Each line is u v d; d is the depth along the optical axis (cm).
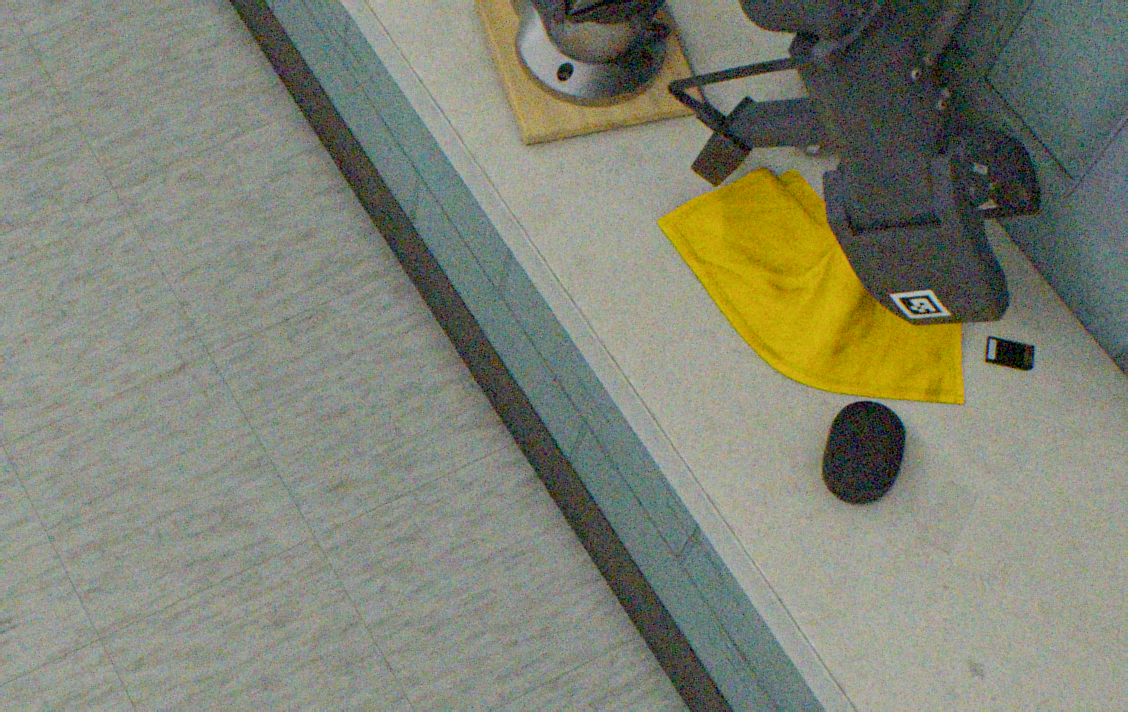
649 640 194.1
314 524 201.9
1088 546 98.7
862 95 88.8
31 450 206.0
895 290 98.1
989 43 102.2
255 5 226.2
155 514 202.4
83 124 226.8
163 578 198.9
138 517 202.3
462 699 192.7
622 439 177.7
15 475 204.6
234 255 218.0
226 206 221.2
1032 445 101.5
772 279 105.7
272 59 229.5
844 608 97.1
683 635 185.3
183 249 218.4
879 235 95.3
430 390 209.7
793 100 100.3
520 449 206.2
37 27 233.8
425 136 191.8
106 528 201.6
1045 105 100.1
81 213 220.7
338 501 203.2
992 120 104.9
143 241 218.9
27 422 207.7
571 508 198.9
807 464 101.0
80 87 229.4
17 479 204.4
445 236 199.5
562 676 193.9
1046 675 95.4
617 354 104.2
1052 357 104.1
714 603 174.1
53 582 198.7
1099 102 96.1
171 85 229.6
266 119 227.2
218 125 226.8
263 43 230.1
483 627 196.4
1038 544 98.8
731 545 99.4
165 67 230.9
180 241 218.9
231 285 216.1
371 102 202.9
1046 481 100.5
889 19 86.6
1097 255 101.5
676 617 184.9
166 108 228.0
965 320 98.2
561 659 194.7
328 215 220.7
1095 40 94.4
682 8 115.7
